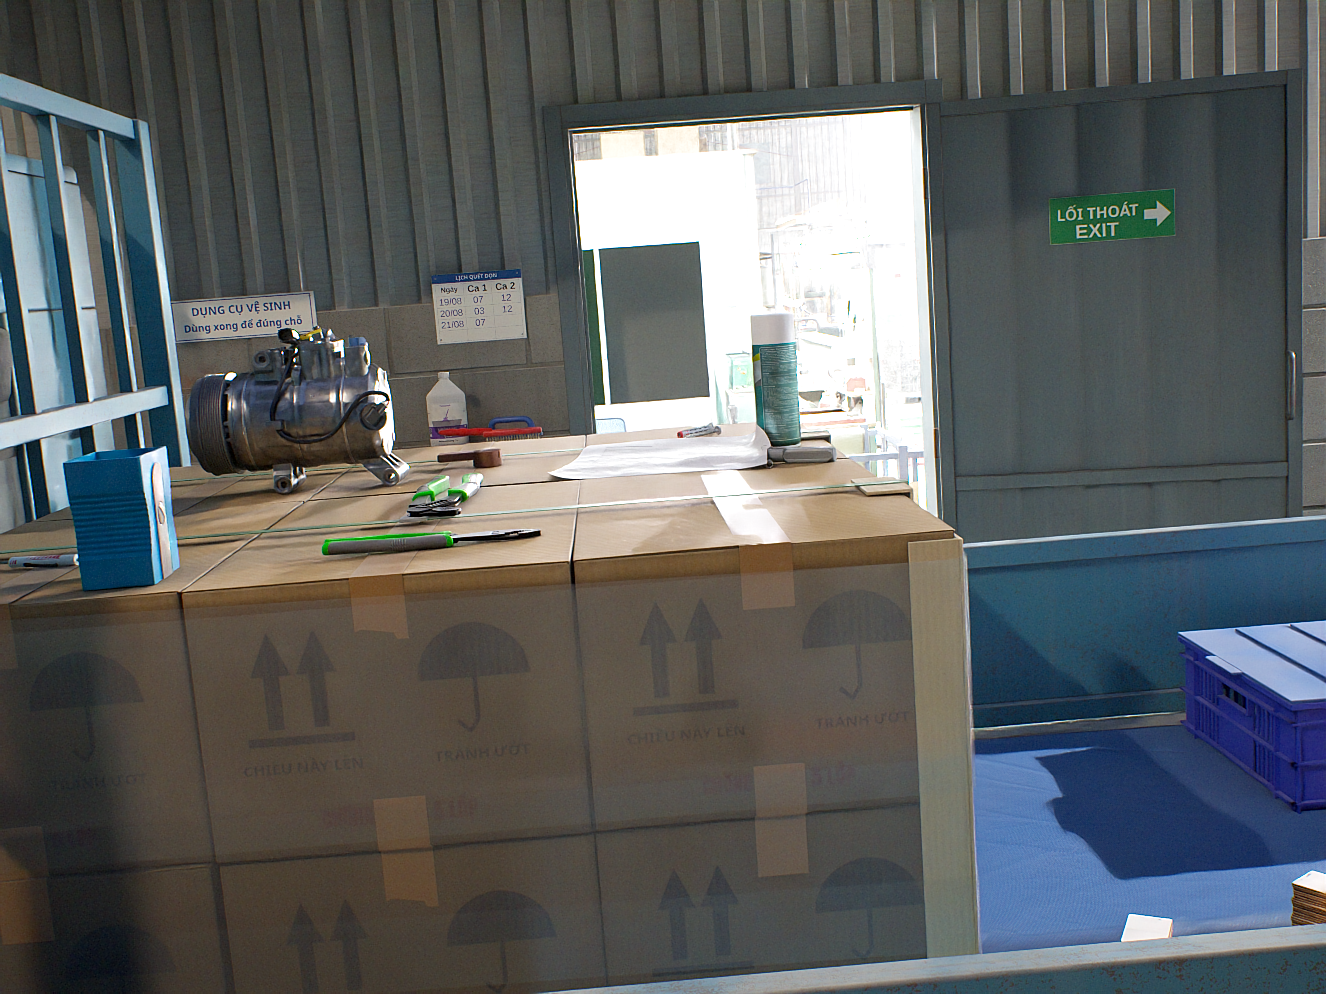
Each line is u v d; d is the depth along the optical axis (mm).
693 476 1718
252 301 3977
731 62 3977
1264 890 1908
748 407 12115
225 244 3999
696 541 1290
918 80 3958
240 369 4008
